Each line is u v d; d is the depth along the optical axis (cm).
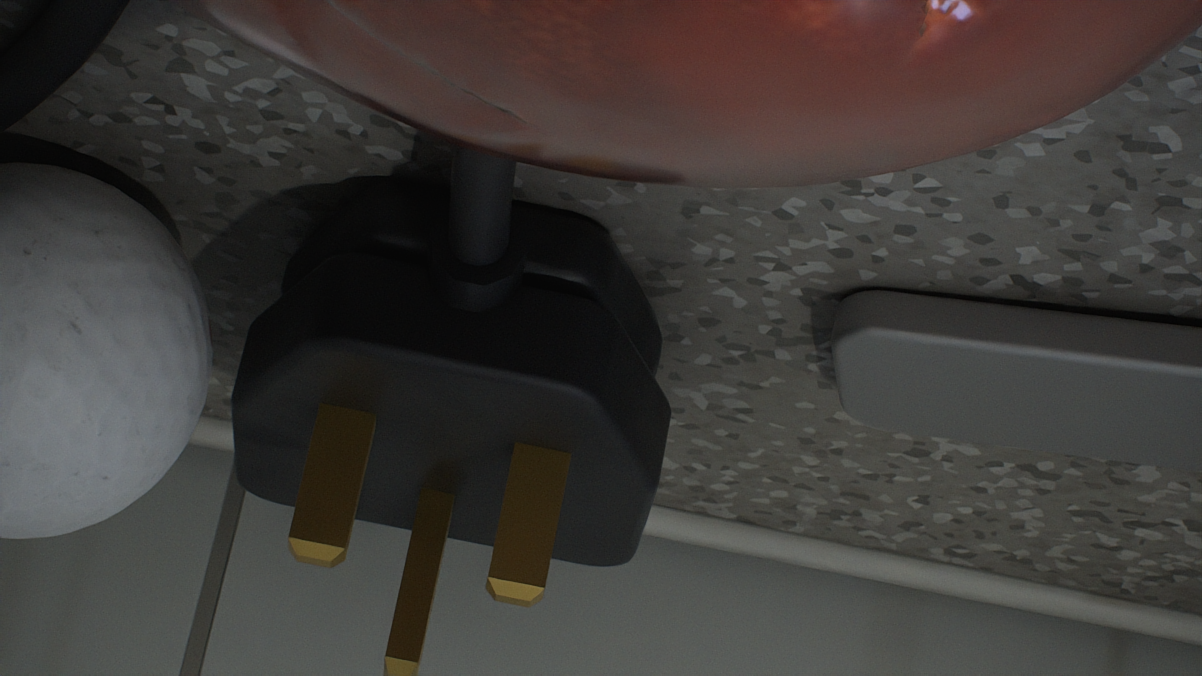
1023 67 15.6
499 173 26.5
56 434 28.5
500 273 27.9
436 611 37.4
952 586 37.2
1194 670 38.2
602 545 32.3
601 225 29.7
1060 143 26.3
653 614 37.7
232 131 29.2
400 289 28.5
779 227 29.0
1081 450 31.2
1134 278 28.6
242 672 36.7
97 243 28.9
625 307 29.8
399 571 37.5
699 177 17.5
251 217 31.0
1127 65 16.3
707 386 33.2
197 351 29.7
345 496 29.3
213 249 32.0
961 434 31.5
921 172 27.4
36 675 36.4
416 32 15.8
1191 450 30.6
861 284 29.9
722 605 37.8
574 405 28.5
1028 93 16.1
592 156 17.2
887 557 37.2
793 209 28.6
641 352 30.6
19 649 36.5
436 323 28.4
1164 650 38.2
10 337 28.2
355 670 36.9
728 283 30.4
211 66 27.9
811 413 33.4
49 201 29.0
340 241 29.4
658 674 37.3
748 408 33.6
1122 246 28.0
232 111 28.7
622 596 37.7
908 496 35.3
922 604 38.1
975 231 28.3
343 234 29.4
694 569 38.0
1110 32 15.6
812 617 37.9
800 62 15.2
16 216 28.7
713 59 15.2
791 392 32.9
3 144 30.4
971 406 30.7
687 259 30.1
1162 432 30.3
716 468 35.5
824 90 15.5
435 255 27.9
